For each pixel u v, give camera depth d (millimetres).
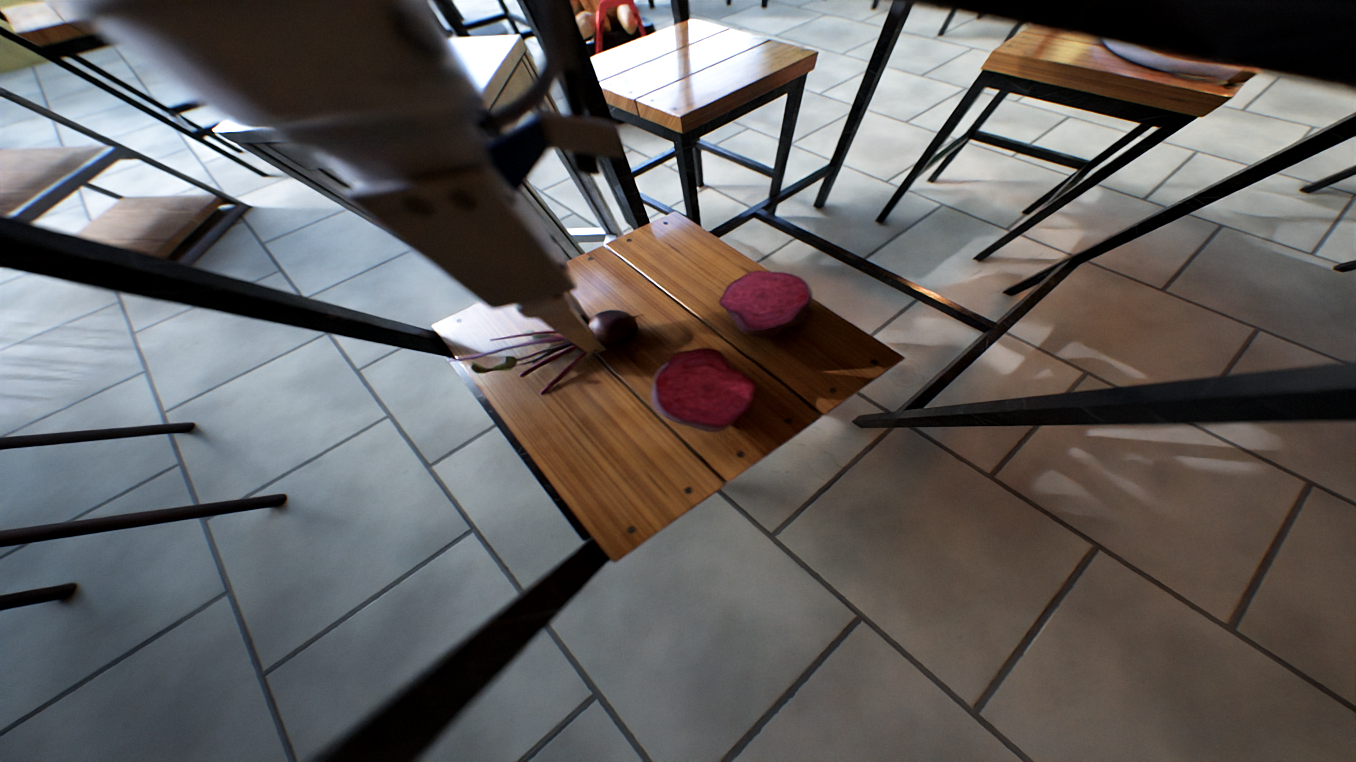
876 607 538
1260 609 515
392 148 106
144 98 1065
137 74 1673
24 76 1727
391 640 547
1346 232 854
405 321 857
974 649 509
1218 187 458
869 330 781
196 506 564
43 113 775
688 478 240
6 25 1678
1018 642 510
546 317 198
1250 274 807
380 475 674
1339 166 968
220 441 725
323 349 827
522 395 276
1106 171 568
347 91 86
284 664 538
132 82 1630
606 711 495
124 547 632
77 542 640
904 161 1070
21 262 136
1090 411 239
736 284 269
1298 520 567
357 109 89
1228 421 180
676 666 515
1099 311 777
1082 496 599
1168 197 941
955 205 965
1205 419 188
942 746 462
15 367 844
